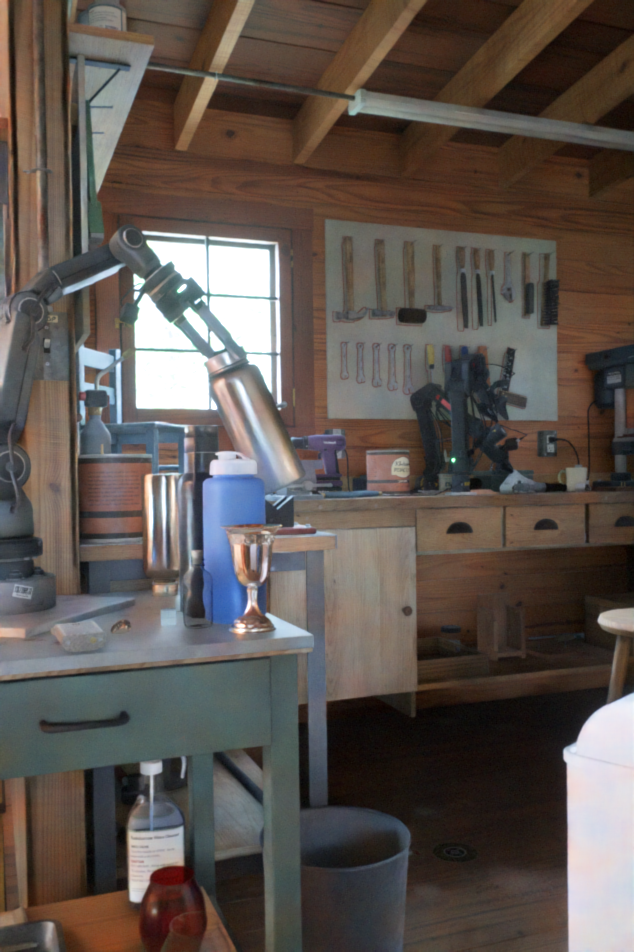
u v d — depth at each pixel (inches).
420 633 141.55
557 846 89.16
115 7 63.73
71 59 64.51
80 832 59.60
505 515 119.67
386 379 137.05
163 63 115.55
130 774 76.92
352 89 112.47
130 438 115.88
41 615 46.53
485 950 70.02
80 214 61.34
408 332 138.22
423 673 118.67
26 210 57.54
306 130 126.48
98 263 52.22
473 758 116.83
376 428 138.07
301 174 132.82
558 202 149.15
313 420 133.54
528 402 146.29
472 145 143.08
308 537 66.75
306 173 133.09
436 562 142.30
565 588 151.23
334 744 123.72
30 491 58.00
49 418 58.33
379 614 113.14
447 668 119.95
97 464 62.98
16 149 57.25
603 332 152.94
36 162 57.28
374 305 136.07
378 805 100.77
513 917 75.09
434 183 140.78
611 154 145.60
